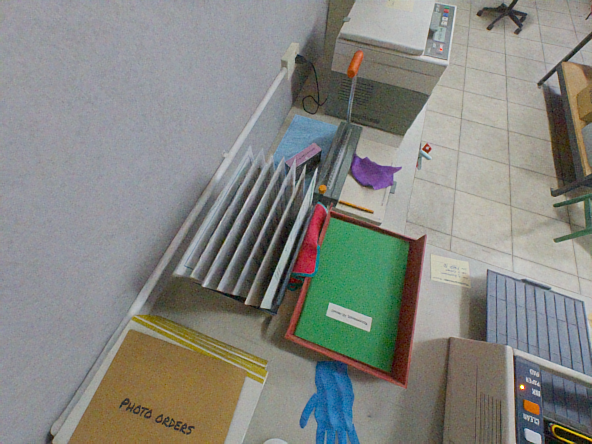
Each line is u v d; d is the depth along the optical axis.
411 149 0.947
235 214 0.439
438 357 0.496
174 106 0.402
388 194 0.803
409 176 0.890
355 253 0.582
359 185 0.817
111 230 0.363
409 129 0.995
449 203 1.552
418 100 0.817
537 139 1.811
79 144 0.281
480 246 1.425
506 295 0.510
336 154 0.802
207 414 0.363
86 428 0.354
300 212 0.421
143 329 0.417
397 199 0.845
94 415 0.360
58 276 0.309
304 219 0.557
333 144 0.823
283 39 0.731
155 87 0.354
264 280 0.437
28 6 0.206
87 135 0.286
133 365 0.388
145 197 0.407
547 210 1.541
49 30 0.224
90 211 0.321
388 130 0.975
